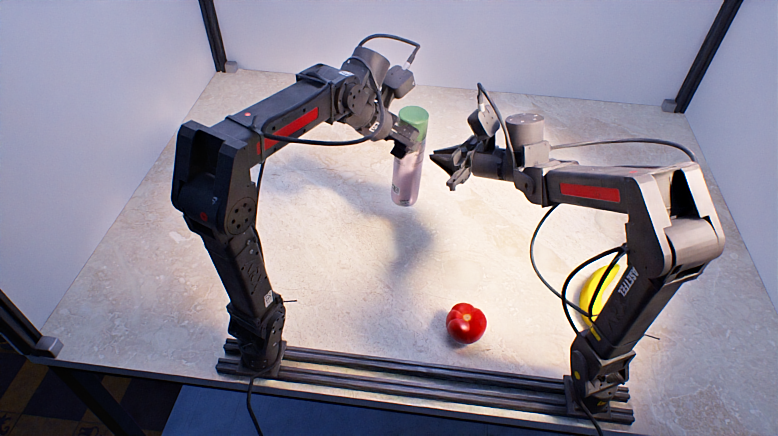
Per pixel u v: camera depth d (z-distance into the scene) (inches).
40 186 35.43
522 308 39.22
